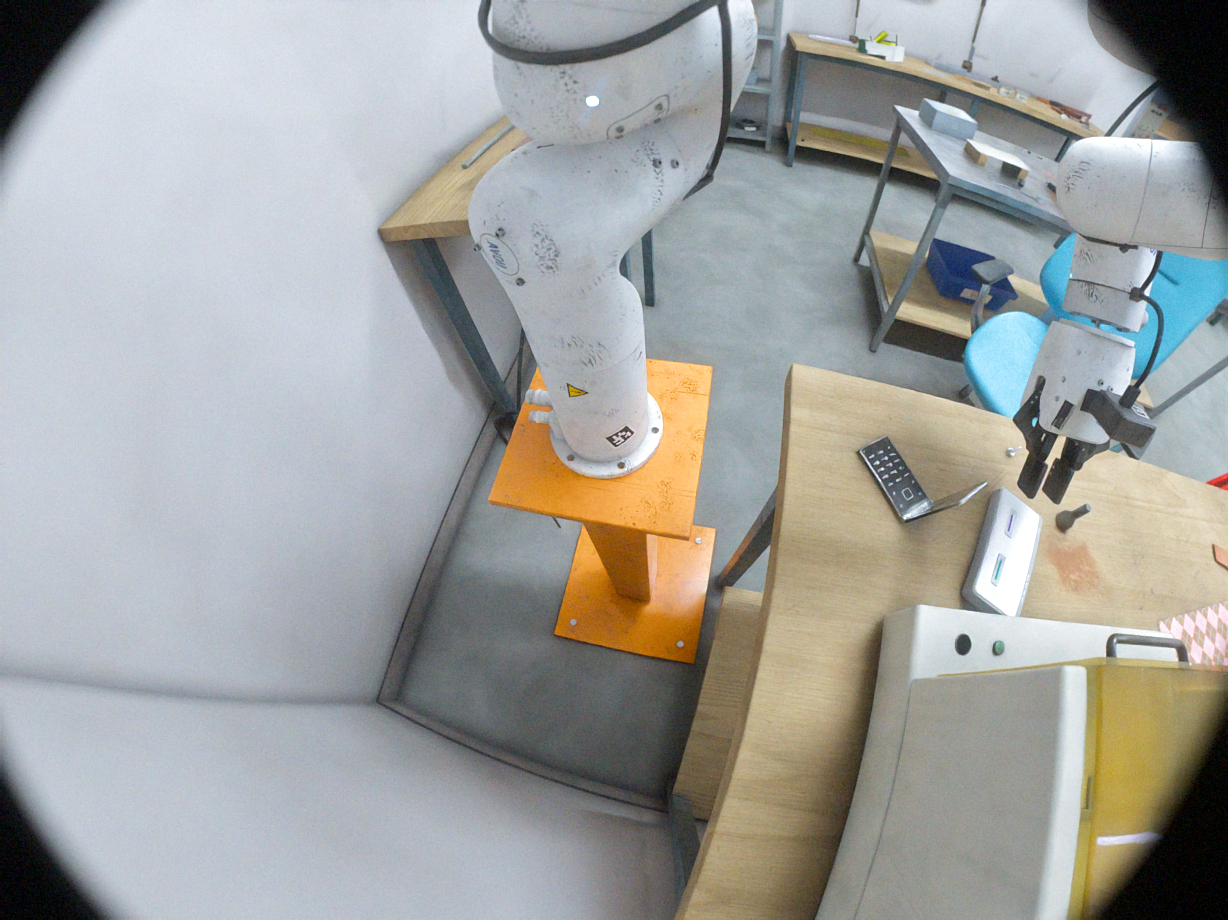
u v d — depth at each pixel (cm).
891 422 41.5
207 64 30.2
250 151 44.1
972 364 87.1
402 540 112.7
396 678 114.2
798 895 21.7
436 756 82.8
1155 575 25.2
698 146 22.6
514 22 10.3
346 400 83.8
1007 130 171.3
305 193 58.1
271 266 56.9
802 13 171.0
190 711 43.6
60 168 19.7
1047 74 124.1
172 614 46.4
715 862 24.6
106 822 16.0
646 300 176.7
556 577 128.9
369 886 29.4
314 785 45.8
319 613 83.0
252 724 53.2
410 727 96.4
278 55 39.5
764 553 123.8
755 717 30.4
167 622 45.4
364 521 96.1
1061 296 72.8
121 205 28.6
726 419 147.7
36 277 21.3
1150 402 99.9
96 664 32.0
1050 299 76.7
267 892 20.9
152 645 42.1
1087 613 26.5
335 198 65.1
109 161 24.7
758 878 23.2
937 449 39.1
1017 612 27.7
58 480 28.1
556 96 13.0
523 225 19.6
